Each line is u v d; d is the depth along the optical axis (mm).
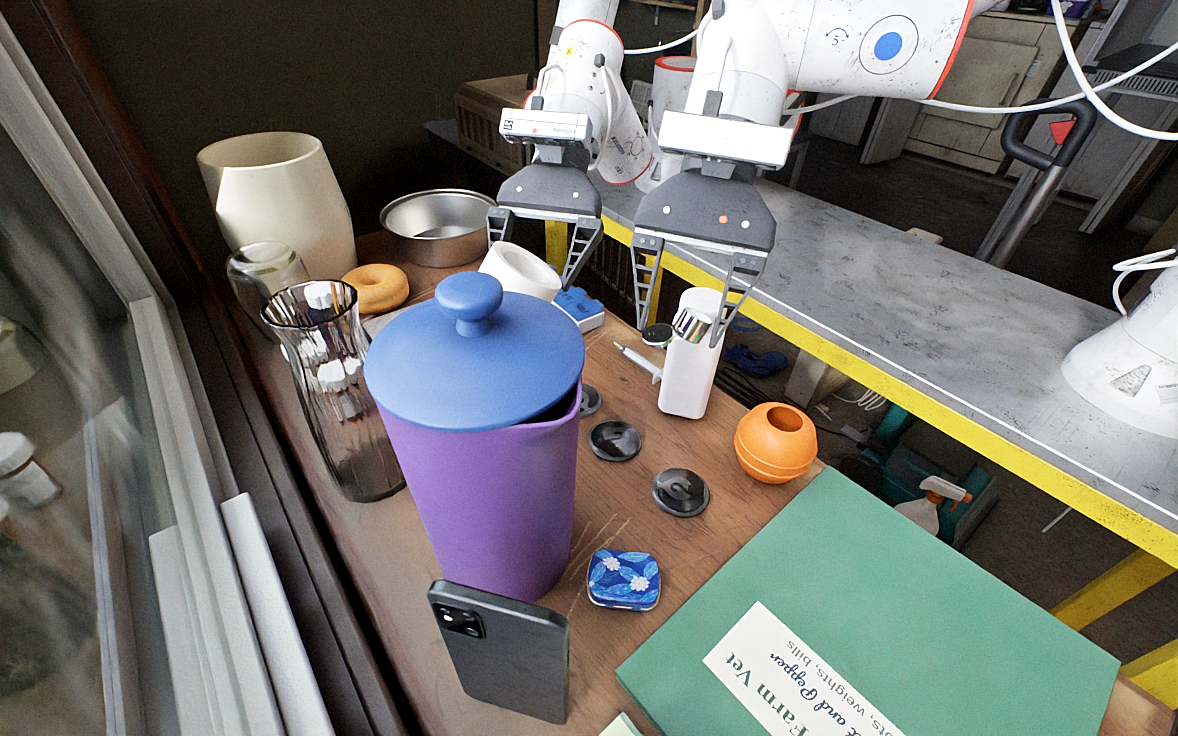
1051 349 636
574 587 429
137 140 1222
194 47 1403
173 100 1434
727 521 480
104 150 568
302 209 664
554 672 286
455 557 359
